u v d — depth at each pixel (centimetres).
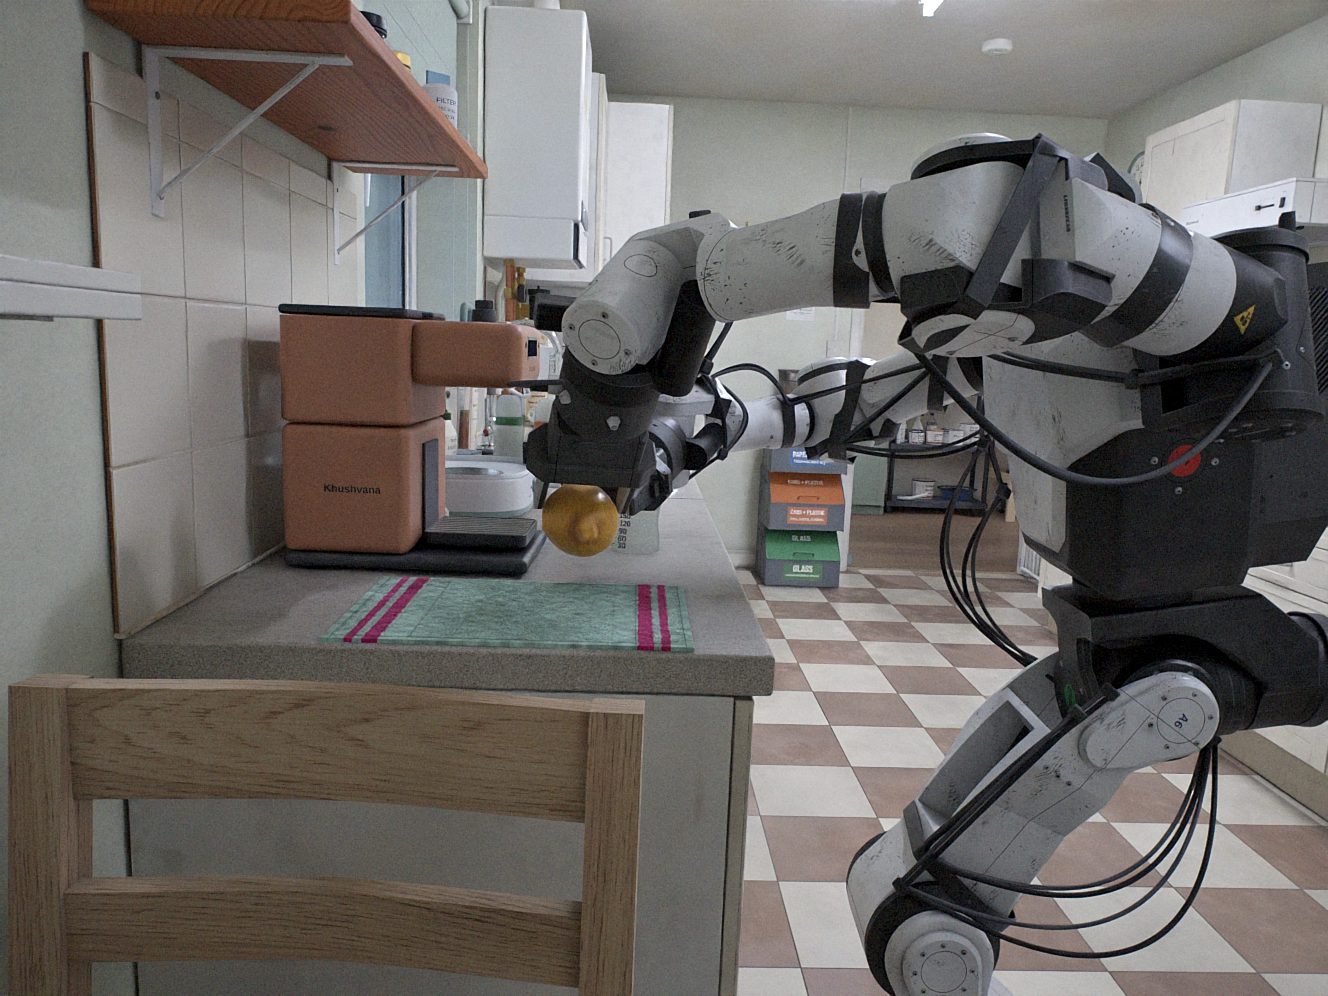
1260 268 70.1
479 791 62.4
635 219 383.0
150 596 90.7
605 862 60.7
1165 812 255.9
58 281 56.9
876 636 405.9
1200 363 72.8
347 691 62.4
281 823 89.2
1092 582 94.5
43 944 61.5
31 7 71.3
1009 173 61.6
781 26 373.0
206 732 62.3
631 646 88.4
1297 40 351.5
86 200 79.3
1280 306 70.7
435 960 63.0
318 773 63.2
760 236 66.4
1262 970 189.9
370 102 104.7
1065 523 94.4
